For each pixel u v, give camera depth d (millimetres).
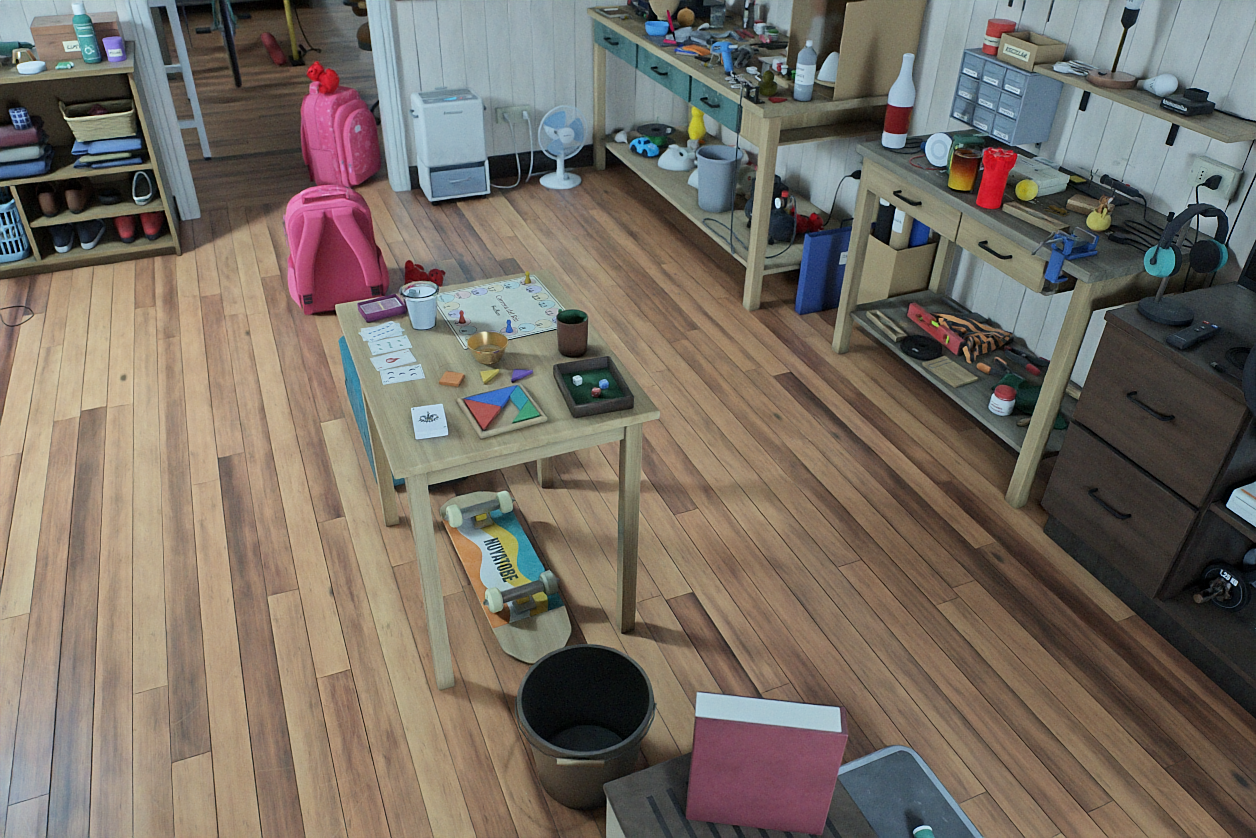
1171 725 2128
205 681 2165
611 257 4060
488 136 4663
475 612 2364
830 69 3422
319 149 4484
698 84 3635
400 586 2431
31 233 3694
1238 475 2111
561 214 4428
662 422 3061
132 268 3872
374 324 2184
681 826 1425
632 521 2110
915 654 2286
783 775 1339
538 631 2278
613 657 1971
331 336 3458
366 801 1928
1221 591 2252
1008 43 2816
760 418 3093
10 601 2349
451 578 2459
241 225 4246
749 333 3550
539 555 2538
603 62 4603
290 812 1902
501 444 1816
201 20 7475
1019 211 2537
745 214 3928
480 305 2265
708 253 4117
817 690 2190
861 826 1431
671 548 2574
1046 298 3070
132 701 2114
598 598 2414
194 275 3832
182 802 1913
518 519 2656
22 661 2195
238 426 2985
